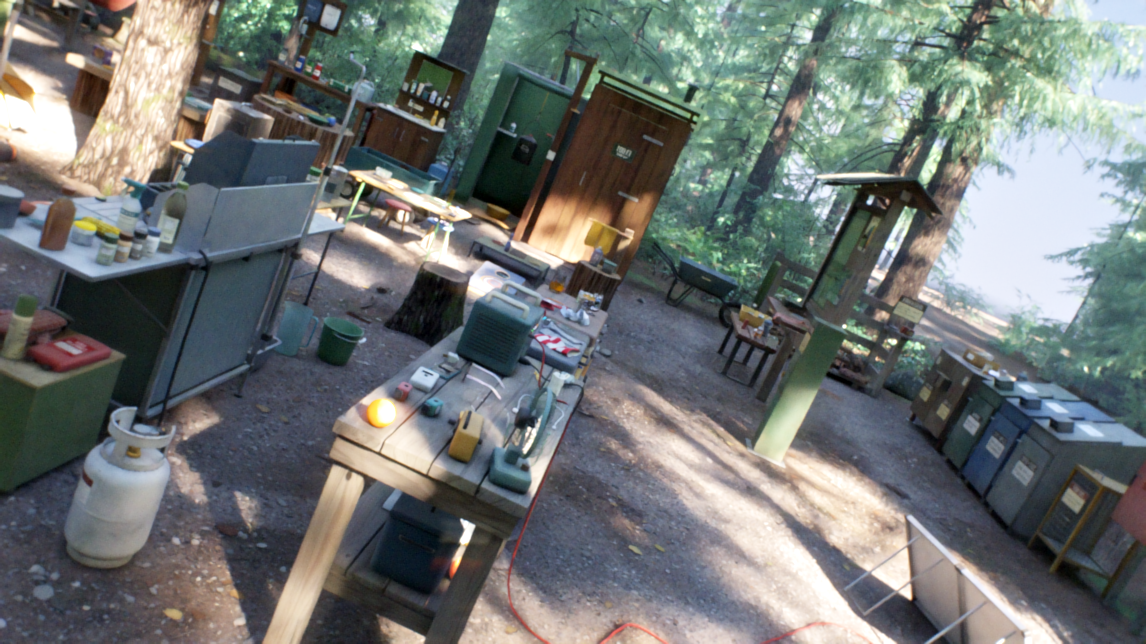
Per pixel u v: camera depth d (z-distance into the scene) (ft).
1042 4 46.044
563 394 10.718
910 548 16.230
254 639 8.447
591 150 35.020
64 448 9.515
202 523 9.834
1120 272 95.247
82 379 9.261
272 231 11.536
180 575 8.900
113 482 8.185
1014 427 26.359
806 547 17.000
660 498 16.237
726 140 70.872
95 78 25.288
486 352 10.331
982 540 22.752
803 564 16.129
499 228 37.199
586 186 35.265
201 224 9.863
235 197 10.145
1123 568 22.132
